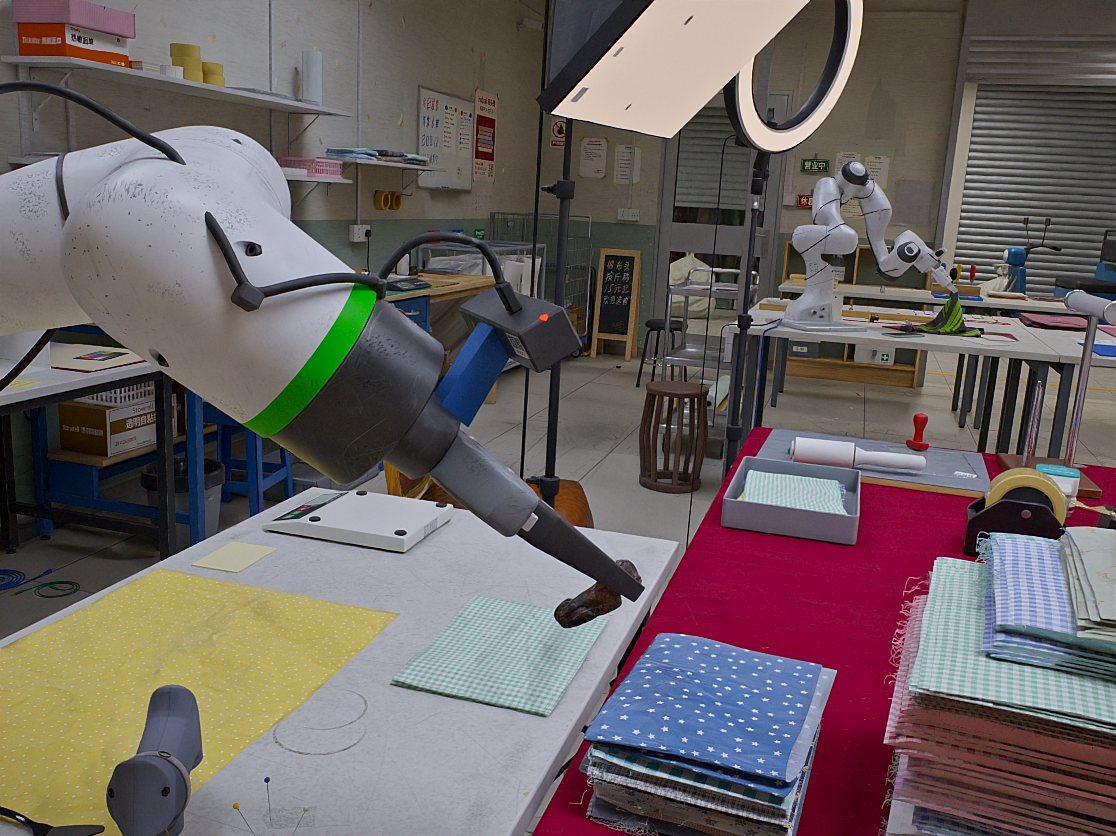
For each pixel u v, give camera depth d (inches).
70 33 118.68
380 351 20.60
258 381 19.73
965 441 221.32
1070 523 61.36
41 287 23.16
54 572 121.81
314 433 20.59
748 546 53.98
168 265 18.50
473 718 34.98
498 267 21.98
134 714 33.99
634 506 160.79
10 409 94.15
